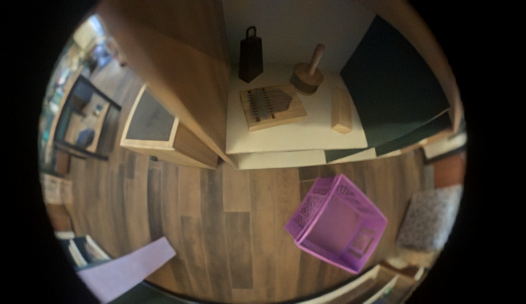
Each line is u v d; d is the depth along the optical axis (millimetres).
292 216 680
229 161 429
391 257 461
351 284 397
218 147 263
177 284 503
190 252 609
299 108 346
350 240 610
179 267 562
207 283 536
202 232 656
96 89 492
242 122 369
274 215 694
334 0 140
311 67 321
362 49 262
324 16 212
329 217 680
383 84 230
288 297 495
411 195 653
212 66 205
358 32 219
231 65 440
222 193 728
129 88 1010
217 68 242
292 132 362
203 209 698
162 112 335
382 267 355
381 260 487
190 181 743
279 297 500
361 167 769
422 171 721
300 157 680
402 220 586
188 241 632
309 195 697
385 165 769
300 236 466
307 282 535
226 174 760
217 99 256
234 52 389
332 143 354
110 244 502
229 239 650
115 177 721
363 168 766
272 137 357
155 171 754
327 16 208
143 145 308
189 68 117
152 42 50
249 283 551
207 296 490
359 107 375
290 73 430
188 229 657
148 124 324
